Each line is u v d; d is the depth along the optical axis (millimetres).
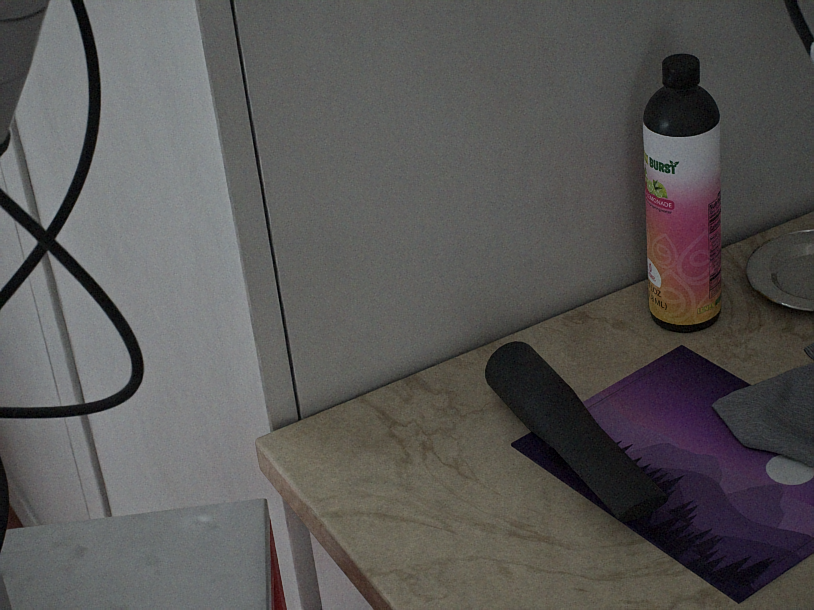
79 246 1719
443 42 1246
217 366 1431
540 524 1214
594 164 1362
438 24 1237
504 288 1375
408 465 1277
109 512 2048
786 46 1401
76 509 2197
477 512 1230
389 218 1292
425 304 1344
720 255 1353
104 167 1529
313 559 1409
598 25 1304
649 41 1333
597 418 1296
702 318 1364
